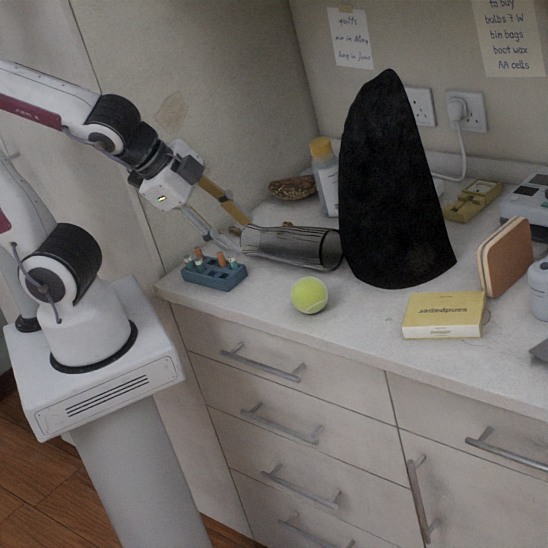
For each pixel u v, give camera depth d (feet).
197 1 6.122
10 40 5.962
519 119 5.983
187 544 6.290
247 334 5.994
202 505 7.944
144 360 5.458
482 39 5.841
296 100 6.993
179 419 7.332
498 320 5.076
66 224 5.413
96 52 5.630
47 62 5.817
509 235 5.162
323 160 6.245
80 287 5.264
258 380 6.214
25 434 10.047
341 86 6.841
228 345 6.225
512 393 4.574
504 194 6.168
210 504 7.822
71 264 5.206
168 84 6.078
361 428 5.715
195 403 7.001
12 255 5.259
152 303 6.603
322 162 6.251
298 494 6.707
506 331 4.981
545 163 6.033
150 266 6.341
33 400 5.367
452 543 5.738
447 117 6.354
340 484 6.242
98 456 5.782
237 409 6.621
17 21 5.790
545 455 4.744
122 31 5.738
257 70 6.639
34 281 5.205
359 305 5.510
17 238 5.165
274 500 7.007
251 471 6.999
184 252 6.463
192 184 4.926
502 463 5.005
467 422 5.012
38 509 9.004
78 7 5.481
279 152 6.966
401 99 5.248
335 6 6.474
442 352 4.964
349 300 5.578
